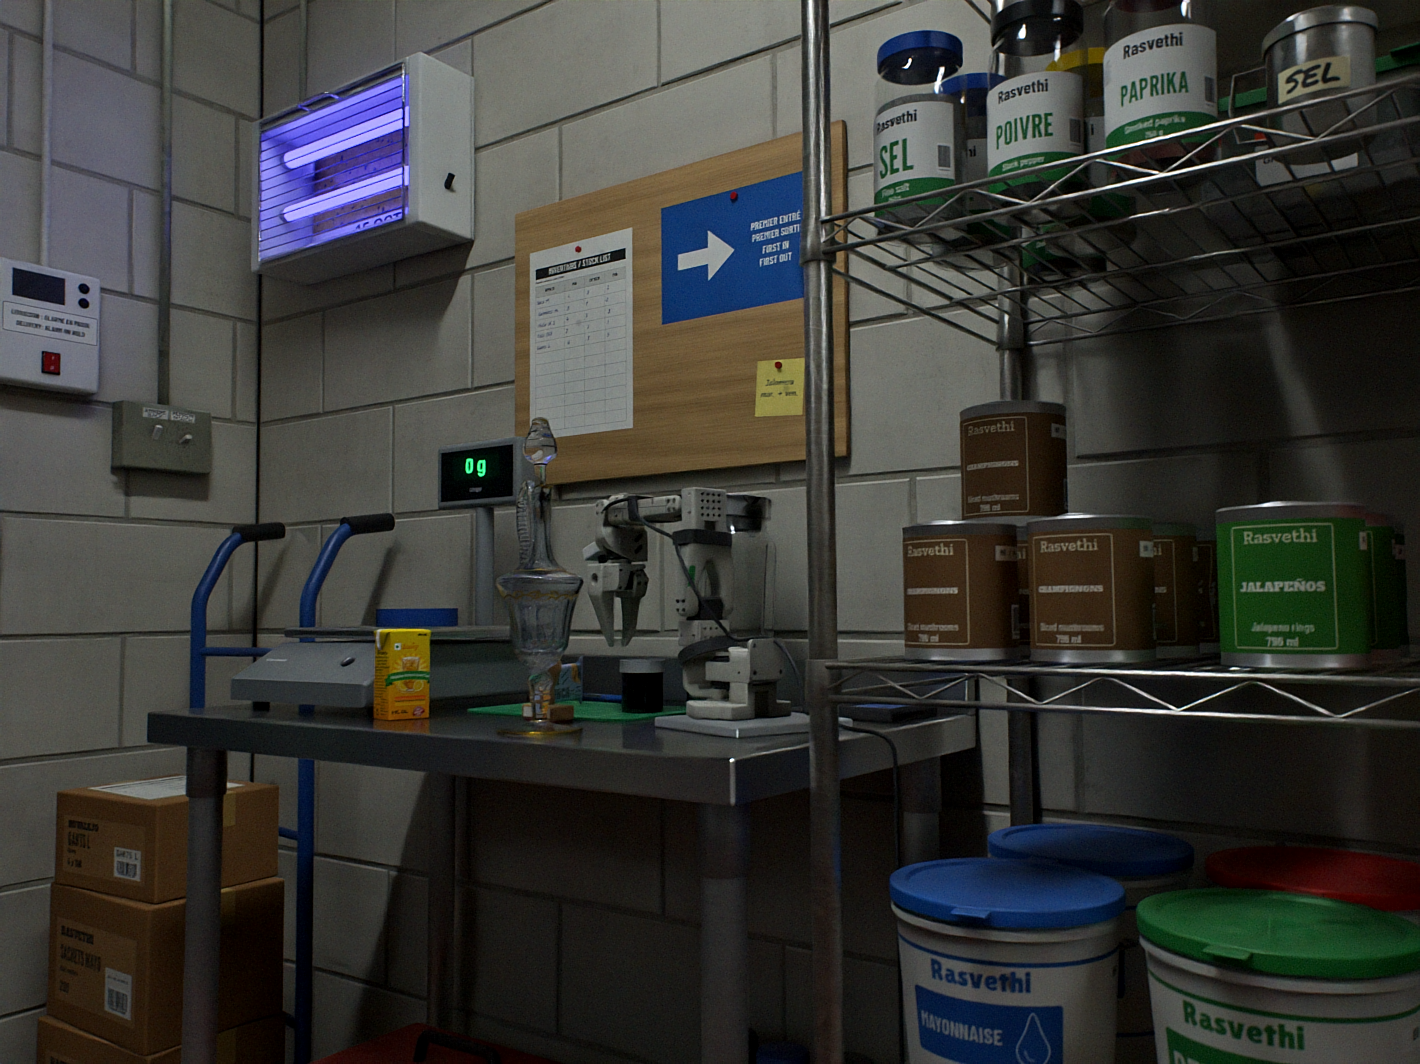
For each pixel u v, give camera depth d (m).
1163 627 1.003
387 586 2.041
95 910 1.740
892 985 1.441
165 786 1.831
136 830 1.700
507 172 1.910
